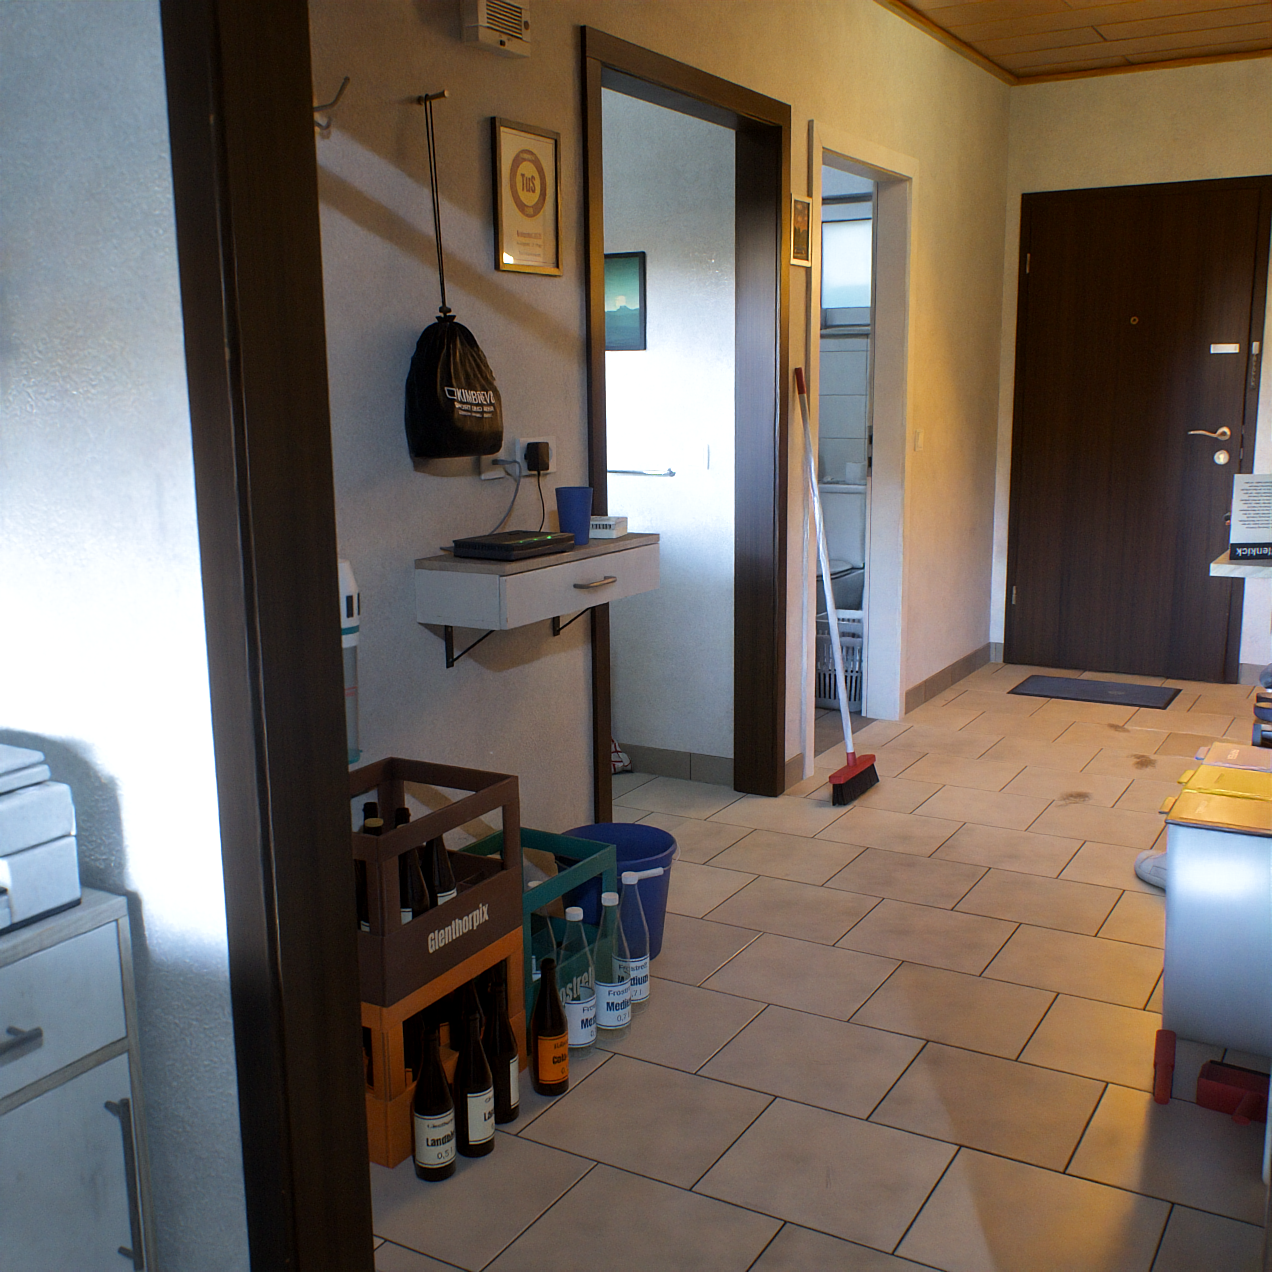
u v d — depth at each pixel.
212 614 1.511
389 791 2.697
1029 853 3.824
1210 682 5.883
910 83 4.865
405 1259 2.094
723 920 3.380
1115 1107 2.501
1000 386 6.133
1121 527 5.946
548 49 2.979
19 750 1.604
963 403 5.708
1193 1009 2.725
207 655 1.526
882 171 4.713
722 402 4.276
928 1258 2.081
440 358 2.632
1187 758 4.738
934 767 4.667
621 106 4.275
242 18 1.406
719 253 4.196
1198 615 5.850
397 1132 2.335
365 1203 1.744
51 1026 1.575
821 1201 2.228
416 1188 2.277
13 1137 1.544
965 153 5.451
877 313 5.062
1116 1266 2.057
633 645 4.589
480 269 2.841
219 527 1.483
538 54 2.949
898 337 5.038
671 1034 2.798
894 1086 2.584
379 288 2.582
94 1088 1.635
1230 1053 2.693
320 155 2.421
